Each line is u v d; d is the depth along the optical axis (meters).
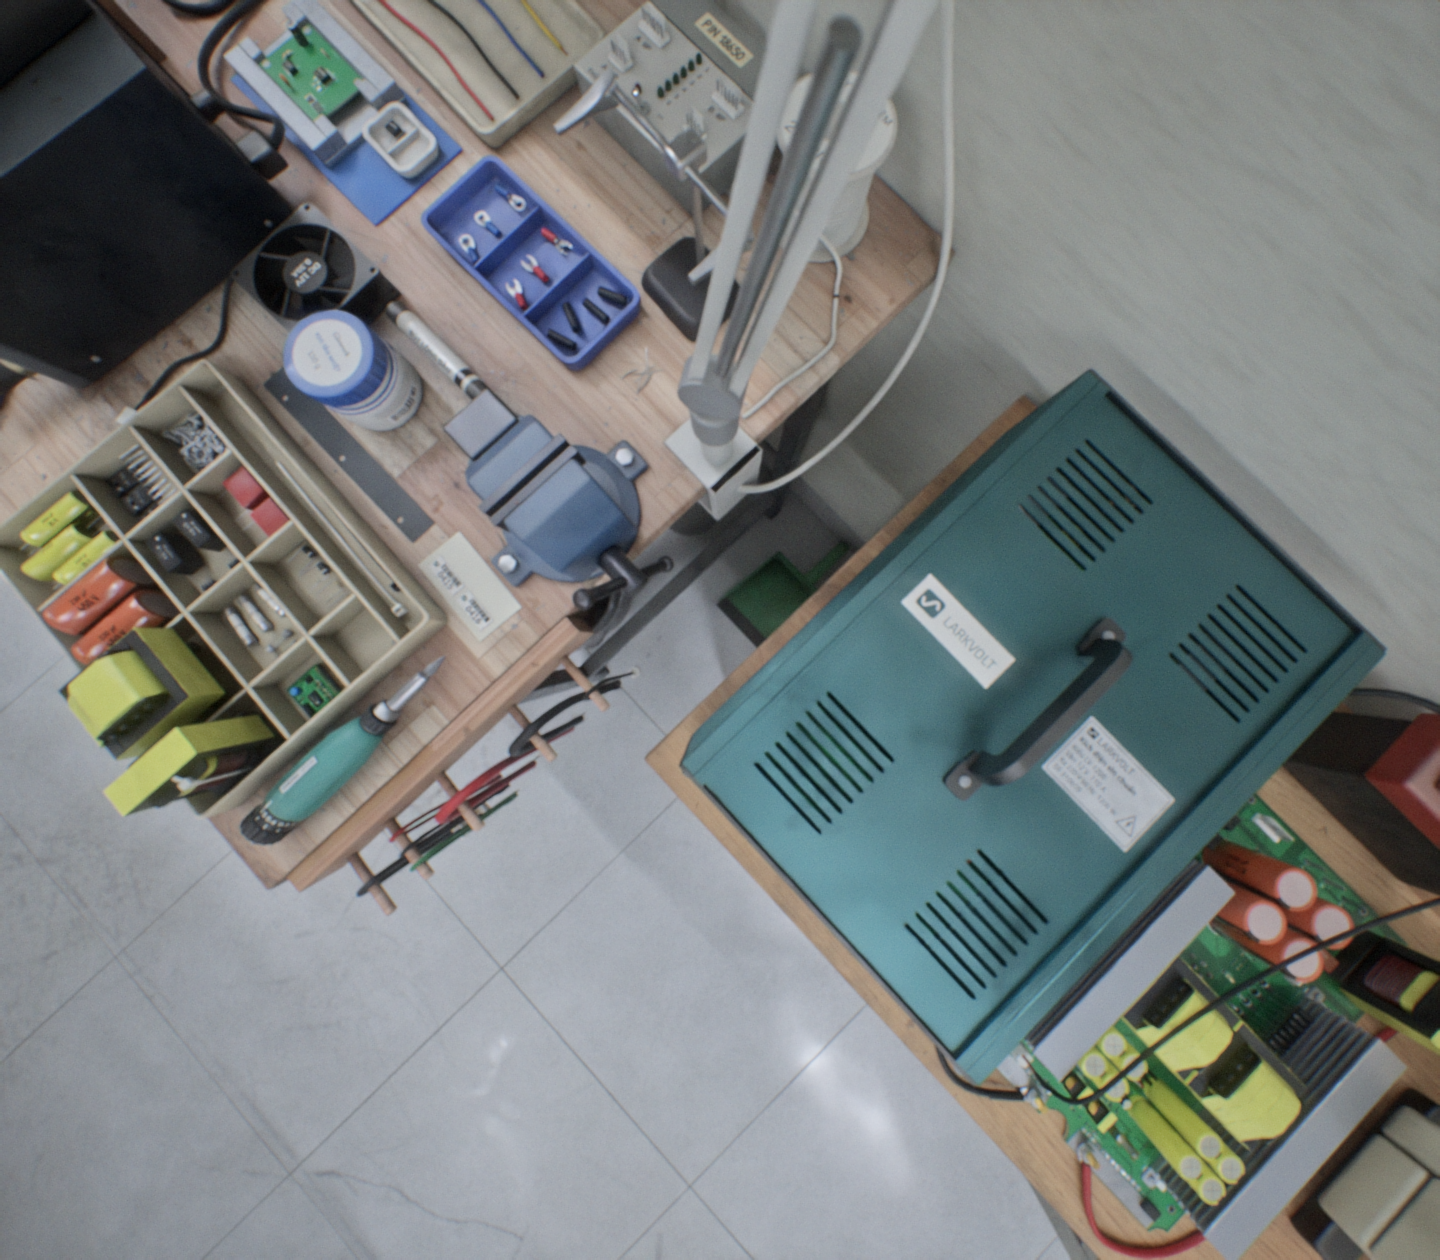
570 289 0.380
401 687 0.341
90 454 0.347
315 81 0.378
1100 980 0.341
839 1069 1.038
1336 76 0.204
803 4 0.101
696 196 0.304
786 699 0.300
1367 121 0.206
